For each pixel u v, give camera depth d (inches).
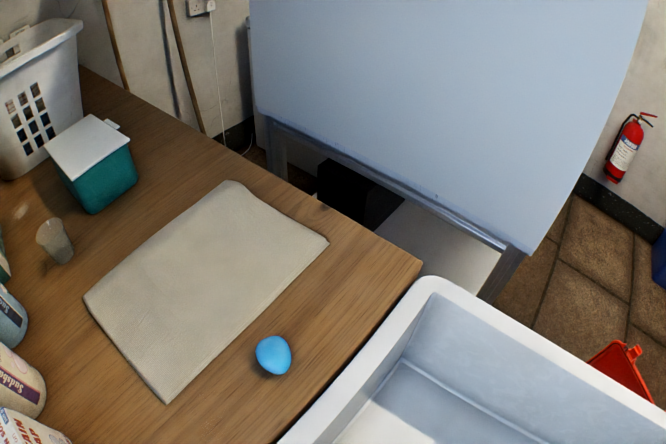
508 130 22.75
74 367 13.16
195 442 11.90
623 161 61.11
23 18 28.83
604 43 14.44
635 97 55.58
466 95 23.42
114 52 43.67
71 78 22.96
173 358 14.13
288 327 16.09
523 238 26.86
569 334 53.19
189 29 56.21
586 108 17.74
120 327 14.96
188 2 51.06
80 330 14.61
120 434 11.46
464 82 22.90
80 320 15.00
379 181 35.37
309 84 32.76
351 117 31.95
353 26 25.77
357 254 19.21
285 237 19.38
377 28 24.59
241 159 24.40
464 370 20.66
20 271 16.41
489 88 21.89
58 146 19.66
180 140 25.96
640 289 59.50
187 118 67.84
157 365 13.84
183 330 15.21
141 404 12.66
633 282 61.08
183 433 12.10
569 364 14.97
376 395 22.71
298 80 33.35
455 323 18.64
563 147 20.43
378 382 21.05
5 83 16.75
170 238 18.42
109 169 19.69
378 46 25.59
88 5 37.12
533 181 23.54
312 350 15.36
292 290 17.49
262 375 14.37
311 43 29.49
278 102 37.19
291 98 35.53
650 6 40.38
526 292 59.77
